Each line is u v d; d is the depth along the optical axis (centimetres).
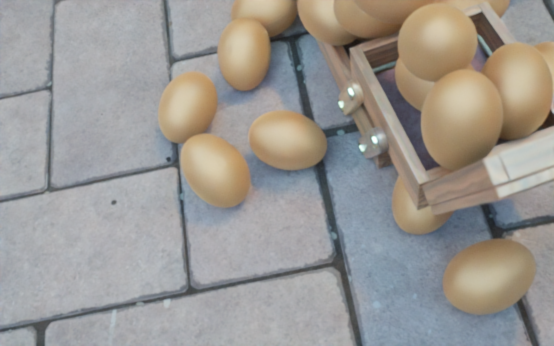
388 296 42.4
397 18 37.3
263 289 43.8
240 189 45.1
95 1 60.5
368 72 41.3
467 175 28.1
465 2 44.1
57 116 54.1
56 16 60.3
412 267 43.1
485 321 40.7
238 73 50.1
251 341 42.1
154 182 49.4
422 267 43.0
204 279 44.8
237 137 50.4
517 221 43.8
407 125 41.5
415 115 41.7
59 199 49.8
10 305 45.8
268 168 48.6
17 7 61.6
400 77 40.1
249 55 49.7
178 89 48.1
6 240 48.6
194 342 42.6
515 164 25.6
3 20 61.0
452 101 33.3
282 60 53.8
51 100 55.4
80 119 53.6
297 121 45.6
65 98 55.0
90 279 46.0
